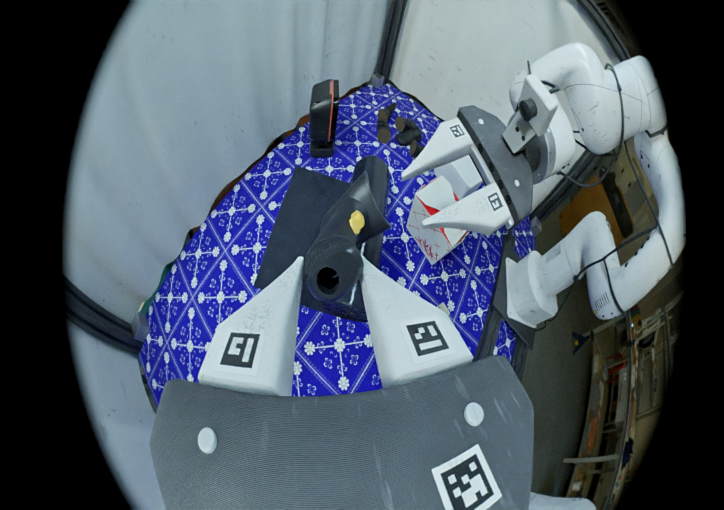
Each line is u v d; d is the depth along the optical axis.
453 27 0.438
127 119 0.084
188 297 0.284
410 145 0.546
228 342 0.056
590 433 0.729
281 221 0.390
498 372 0.050
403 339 0.070
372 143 0.533
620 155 1.233
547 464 0.881
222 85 0.243
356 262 0.104
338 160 0.484
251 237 0.365
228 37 0.192
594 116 0.098
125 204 0.131
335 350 0.329
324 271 0.163
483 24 0.370
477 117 0.180
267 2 0.209
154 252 0.240
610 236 0.158
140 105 0.097
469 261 0.458
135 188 0.145
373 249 0.325
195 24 0.119
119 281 0.146
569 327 1.499
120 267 0.143
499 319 0.384
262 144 0.428
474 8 0.349
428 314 0.081
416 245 0.440
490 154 0.168
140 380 0.165
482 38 0.403
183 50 0.130
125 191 0.123
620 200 1.020
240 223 0.370
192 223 0.326
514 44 0.345
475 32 0.403
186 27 0.108
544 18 0.220
